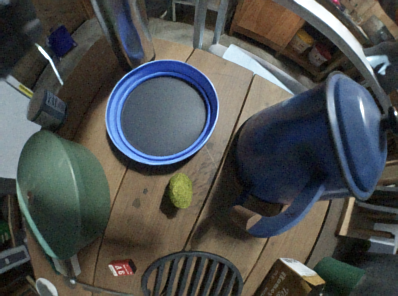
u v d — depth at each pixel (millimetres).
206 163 238
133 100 239
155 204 220
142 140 230
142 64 235
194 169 235
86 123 228
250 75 273
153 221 216
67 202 127
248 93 266
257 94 267
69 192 129
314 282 119
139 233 210
